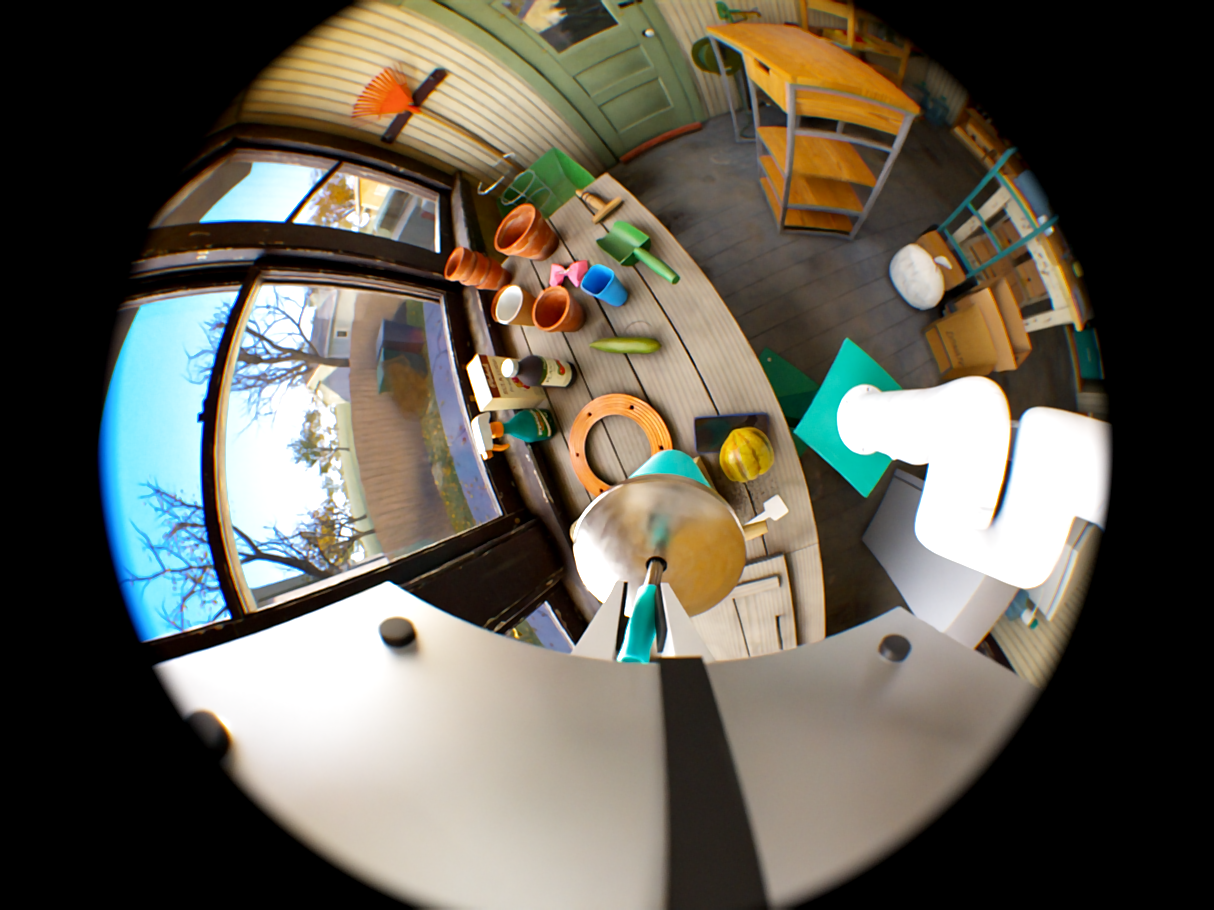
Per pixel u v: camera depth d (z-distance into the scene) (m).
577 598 0.612
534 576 0.525
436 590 0.333
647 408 0.491
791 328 0.945
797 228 0.769
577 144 0.908
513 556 0.507
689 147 0.879
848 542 0.877
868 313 0.686
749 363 0.399
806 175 0.383
